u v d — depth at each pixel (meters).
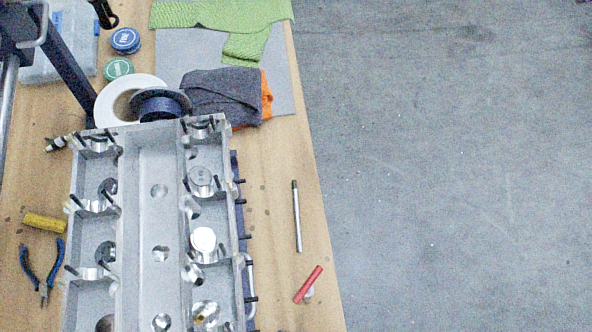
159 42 1.169
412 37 2.341
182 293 0.629
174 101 0.823
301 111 1.079
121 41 1.139
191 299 0.647
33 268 0.925
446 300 1.775
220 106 1.028
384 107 2.160
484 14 2.403
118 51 1.144
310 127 2.118
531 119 2.122
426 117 2.134
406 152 2.056
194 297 0.657
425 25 2.375
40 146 1.047
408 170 2.017
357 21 2.392
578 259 1.838
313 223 0.959
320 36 2.351
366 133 2.100
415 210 1.936
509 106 2.155
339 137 2.093
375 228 1.904
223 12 1.202
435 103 2.167
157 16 1.203
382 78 2.233
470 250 1.859
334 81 2.228
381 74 2.243
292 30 2.371
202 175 0.725
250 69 1.045
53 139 1.043
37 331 0.872
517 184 1.982
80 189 0.717
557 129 2.098
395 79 2.229
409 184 1.988
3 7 0.660
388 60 2.280
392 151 2.059
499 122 2.118
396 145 2.072
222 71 1.048
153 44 1.172
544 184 1.980
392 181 1.995
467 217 1.920
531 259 1.840
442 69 2.252
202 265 0.662
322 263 0.922
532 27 2.361
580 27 2.357
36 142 1.051
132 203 0.717
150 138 0.767
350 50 2.310
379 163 2.033
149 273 0.691
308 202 0.980
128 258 0.669
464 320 1.742
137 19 1.209
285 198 0.984
